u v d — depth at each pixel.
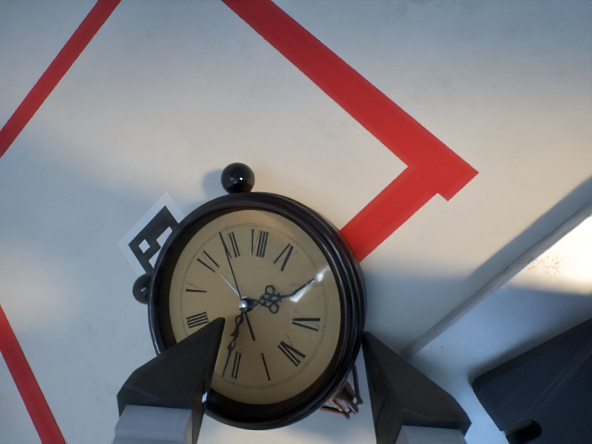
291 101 0.207
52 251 0.262
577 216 0.148
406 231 0.179
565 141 0.159
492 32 0.174
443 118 0.178
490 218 0.167
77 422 0.239
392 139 0.185
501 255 0.164
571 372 0.132
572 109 0.159
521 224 0.162
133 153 0.244
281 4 0.216
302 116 0.204
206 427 0.207
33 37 0.292
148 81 0.246
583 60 0.160
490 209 0.167
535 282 0.146
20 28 0.299
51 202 0.267
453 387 0.153
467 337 0.153
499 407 0.139
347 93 0.196
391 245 0.181
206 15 0.234
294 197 0.201
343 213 0.191
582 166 0.156
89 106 0.263
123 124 0.250
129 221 0.240
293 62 0.209
